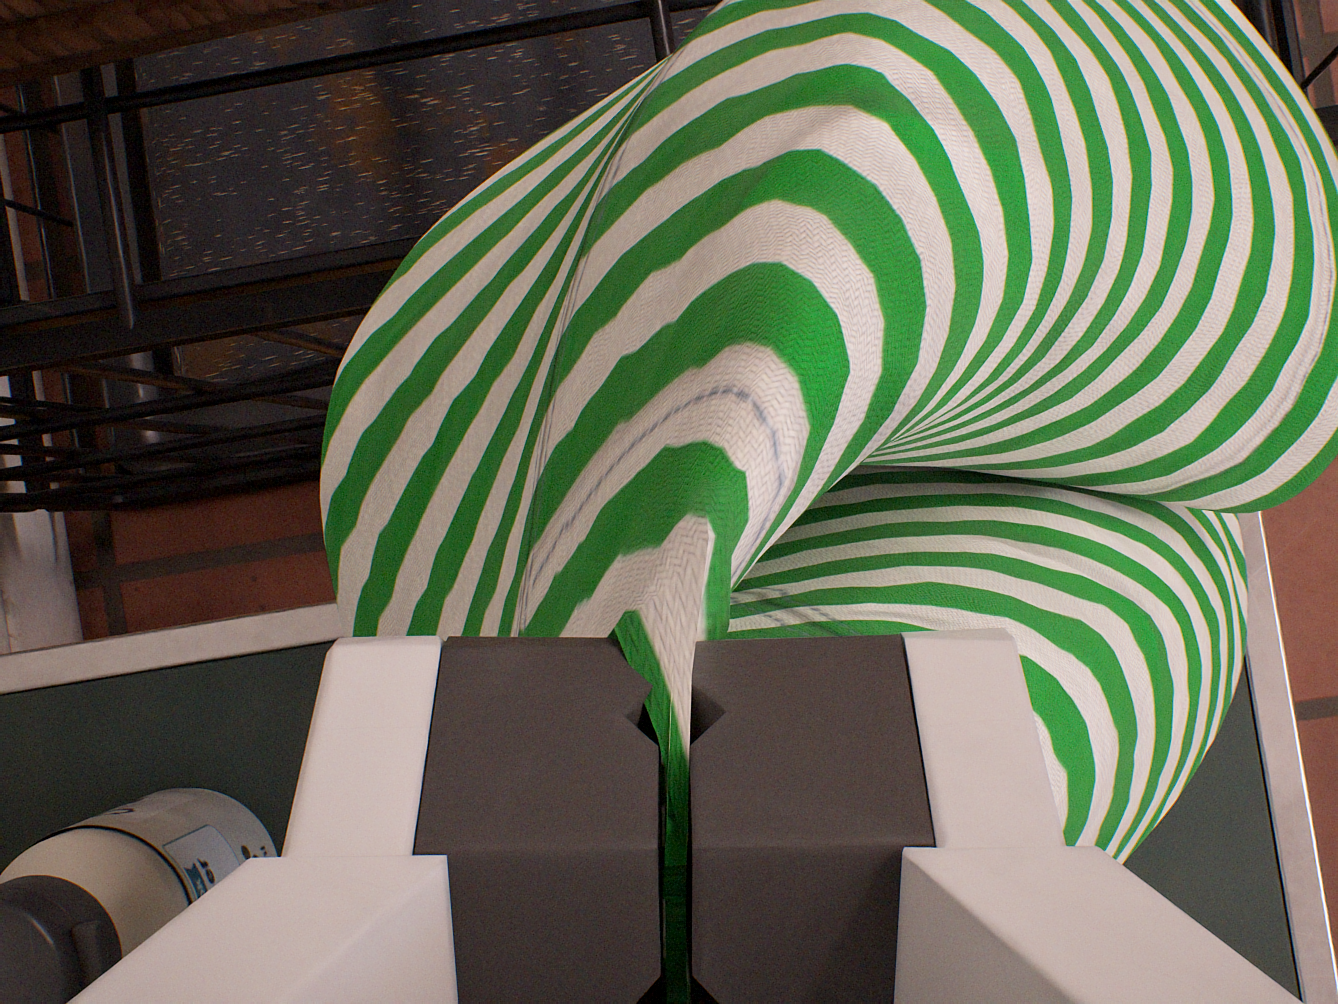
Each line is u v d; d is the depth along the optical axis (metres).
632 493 0.132
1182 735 0.296
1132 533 0.292
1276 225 0.272
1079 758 0.225
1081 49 0.222
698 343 0.139
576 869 0.087
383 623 0.280
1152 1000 0.078
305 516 1.085
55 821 0.455
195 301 0.454
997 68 0.191
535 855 0.086
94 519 1.094
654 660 0.097
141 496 1.026
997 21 0.204
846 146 0.156
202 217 1.042
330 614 0.450
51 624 1.058
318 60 0.439
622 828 0.088
